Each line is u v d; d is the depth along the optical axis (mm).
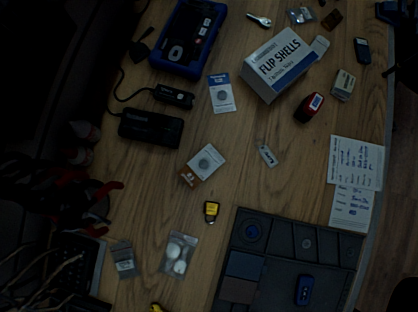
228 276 489
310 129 541
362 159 535
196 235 513
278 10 569
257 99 544
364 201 527
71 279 460
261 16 566
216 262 508
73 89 472
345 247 514
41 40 300
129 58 546
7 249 364
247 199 522
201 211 518
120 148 526
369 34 573
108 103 534
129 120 501
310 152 536
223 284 486
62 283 464
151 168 523
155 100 538
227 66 549
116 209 513
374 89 556
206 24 514
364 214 525
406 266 1322
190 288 501
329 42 550
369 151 538
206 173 512
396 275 1315
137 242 508
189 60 507
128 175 521
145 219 513
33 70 307
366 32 573
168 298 498
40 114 355
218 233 514
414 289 532
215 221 516
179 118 507
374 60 565
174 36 512
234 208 520
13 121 297
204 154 516
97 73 541
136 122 501
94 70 532
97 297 493
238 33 559
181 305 497
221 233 514
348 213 524
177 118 505
